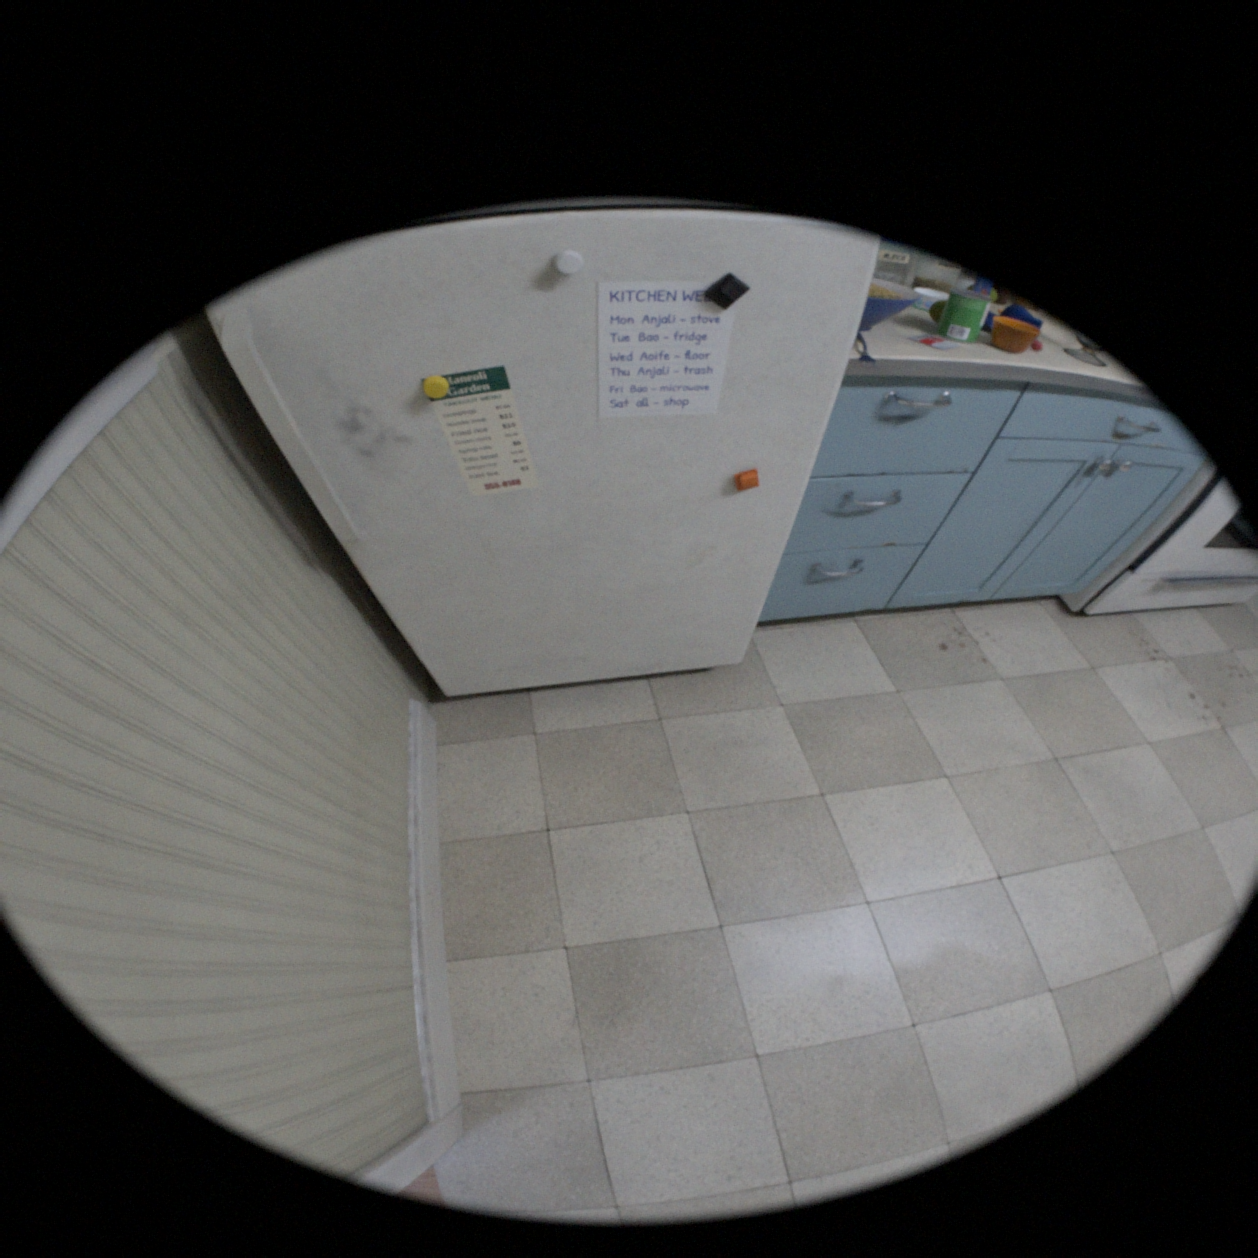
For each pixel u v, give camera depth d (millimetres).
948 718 1398
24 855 307
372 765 983
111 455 436
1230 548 1247
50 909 315
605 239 470
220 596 609
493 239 454
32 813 324
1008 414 902
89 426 387
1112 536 1287
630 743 1369
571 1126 903
